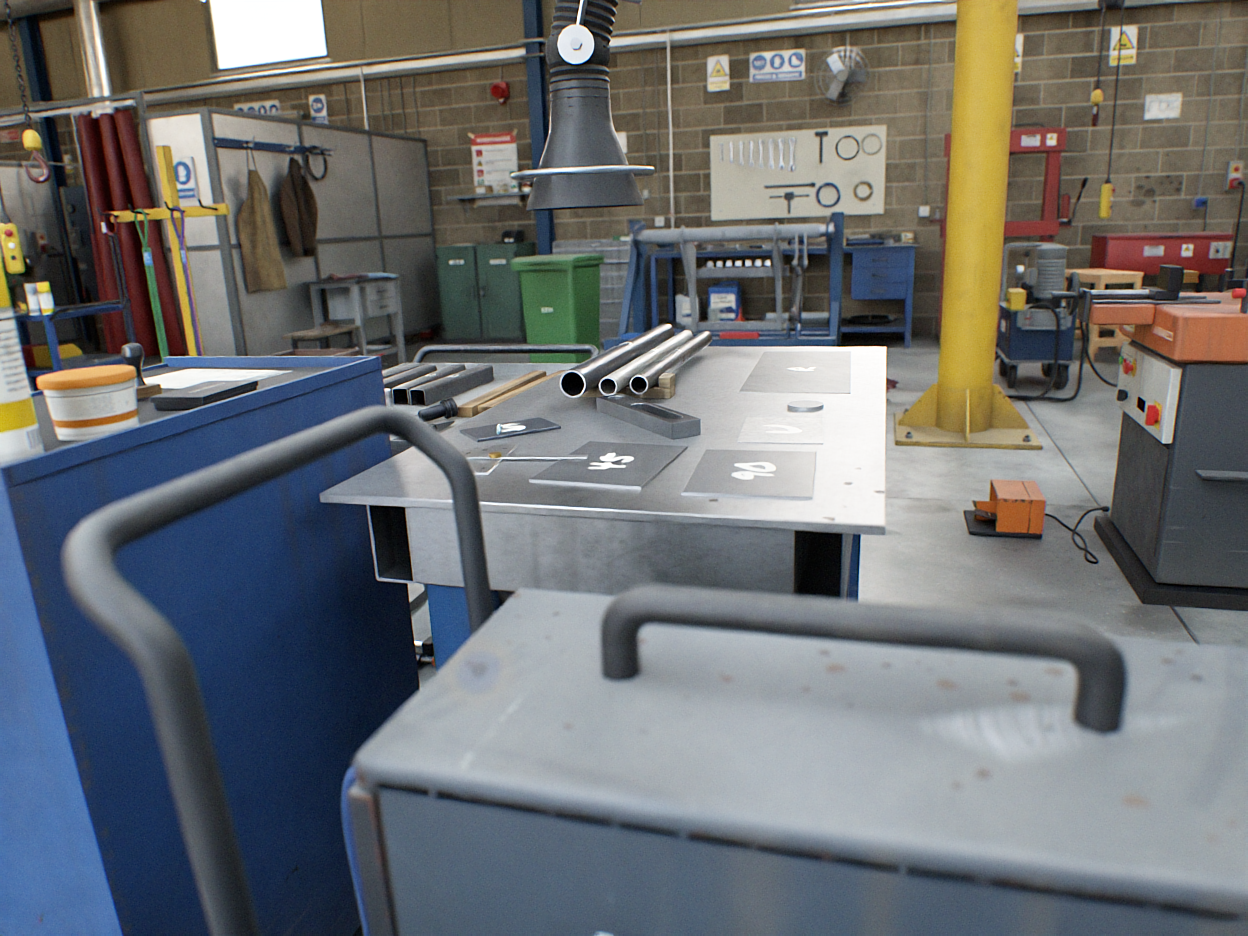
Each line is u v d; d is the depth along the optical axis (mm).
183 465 954
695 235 5837
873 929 415
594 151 2174
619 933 461
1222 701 493
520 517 1056
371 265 8209
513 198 8997
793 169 8068
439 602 1273
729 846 425
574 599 673
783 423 1334
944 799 424
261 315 6772
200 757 447
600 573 1046
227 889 467
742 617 512
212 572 1004
